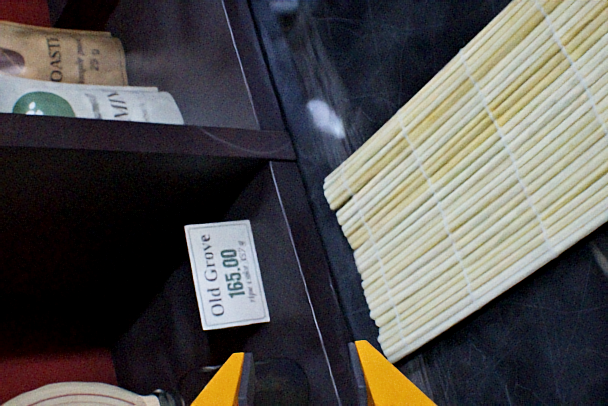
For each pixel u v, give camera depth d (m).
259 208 0.509
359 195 0.457
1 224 0.480
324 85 0.497
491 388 0.392
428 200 0.420
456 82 0.399
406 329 0.422
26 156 0.414
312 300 0.470
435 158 0.414
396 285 0.434
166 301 0.601
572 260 0.358
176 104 0.592
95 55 0.643
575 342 0.355
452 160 0.407
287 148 0.514
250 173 0.513
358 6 0.473
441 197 0.411
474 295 0.389
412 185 0.427
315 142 0.503
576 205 0.347
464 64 0.397
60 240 0.528
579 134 0.345
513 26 0.371
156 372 0.613
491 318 0.394
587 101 0.342
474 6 0.404
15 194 0.449
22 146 0.404
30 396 0.493
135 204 0.509
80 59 0.634
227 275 0.499
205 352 0.557
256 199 0.511
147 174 0.474
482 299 0.386
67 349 0.657
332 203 0.471
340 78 0.485
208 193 0.524
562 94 0.353
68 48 0.629
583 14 0.342
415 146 0.424
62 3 0.778
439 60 0.423
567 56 0.351
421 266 0.421
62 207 0.483
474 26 0.404
